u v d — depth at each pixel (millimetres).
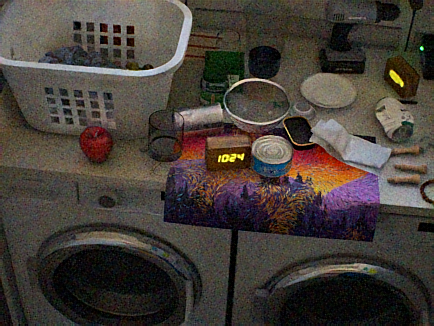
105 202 1937
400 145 1941
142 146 1902
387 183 1843
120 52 2155
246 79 1980
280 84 2097
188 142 1917
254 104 2009
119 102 1807
